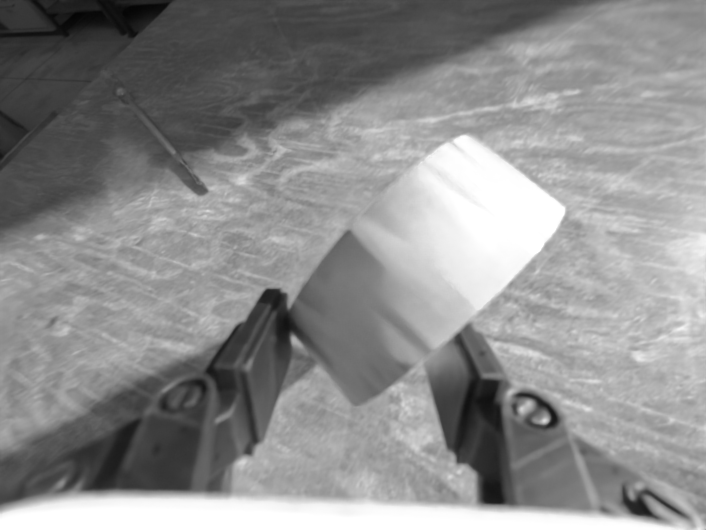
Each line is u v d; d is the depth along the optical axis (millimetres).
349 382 90
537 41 311
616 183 224
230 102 371
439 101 300
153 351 238
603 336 182
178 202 309
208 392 61
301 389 203
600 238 208
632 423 161
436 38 347
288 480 181
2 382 253
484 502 63
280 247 258
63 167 380
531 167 245
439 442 174
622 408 165
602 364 176
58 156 394
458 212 74
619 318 184
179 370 226
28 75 2605
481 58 316
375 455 178
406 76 327
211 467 64
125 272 280
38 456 218
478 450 65
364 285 76
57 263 304
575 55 291
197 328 239
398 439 179
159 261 278
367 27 386
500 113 277
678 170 219
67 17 2880
